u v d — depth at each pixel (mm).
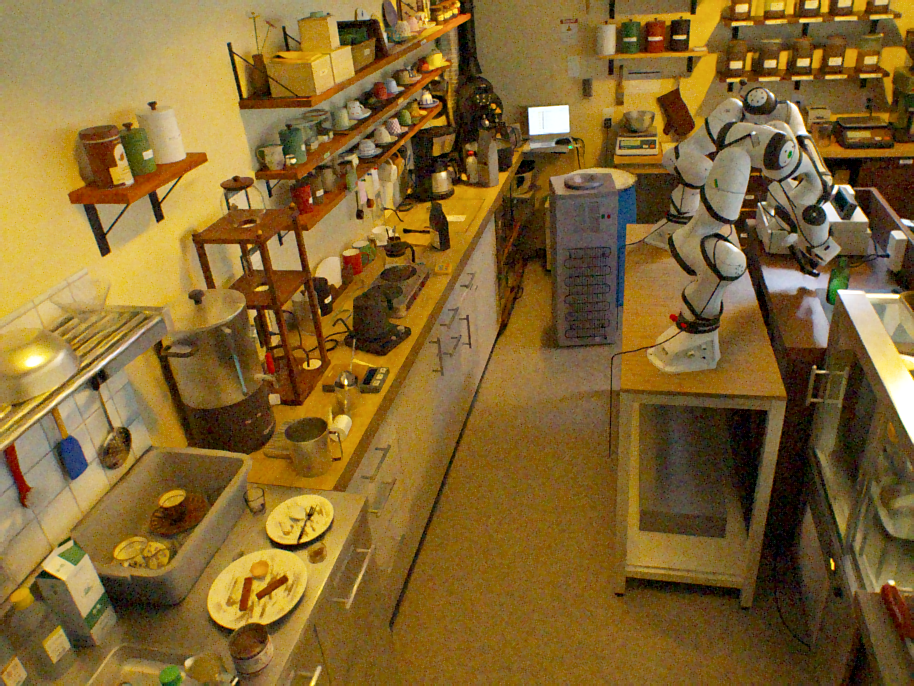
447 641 2392
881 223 2740
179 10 1920
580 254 3719
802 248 2297
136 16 1759
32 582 1485
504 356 3956
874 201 2832
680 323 2121
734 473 2806
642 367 2161
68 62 1558
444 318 2892
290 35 2522
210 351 1783
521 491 3001
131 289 1781
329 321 2597
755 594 2468
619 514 2311
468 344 3185
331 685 1643
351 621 1744
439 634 2418
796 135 2572
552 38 4369
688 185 2746
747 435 3063
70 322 1503
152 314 1515
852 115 4227
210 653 1319
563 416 3436
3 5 1396
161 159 1725
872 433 1733
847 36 3919
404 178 3795
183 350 1773
